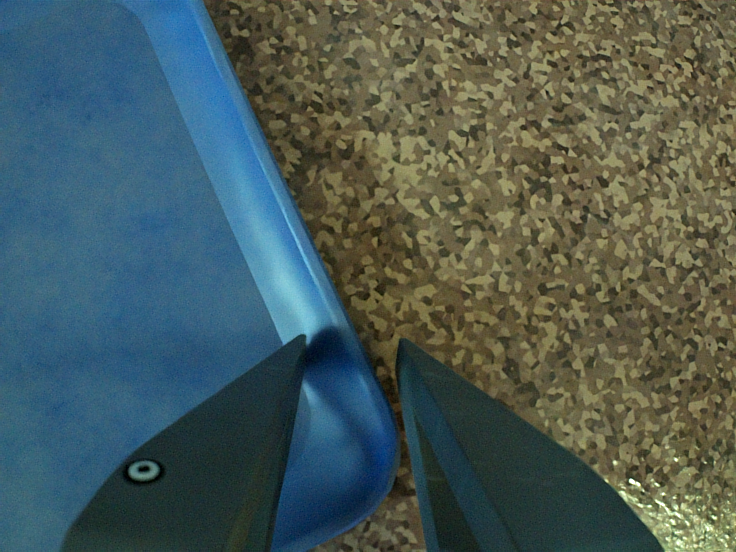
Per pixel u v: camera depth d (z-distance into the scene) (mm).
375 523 139
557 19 169
